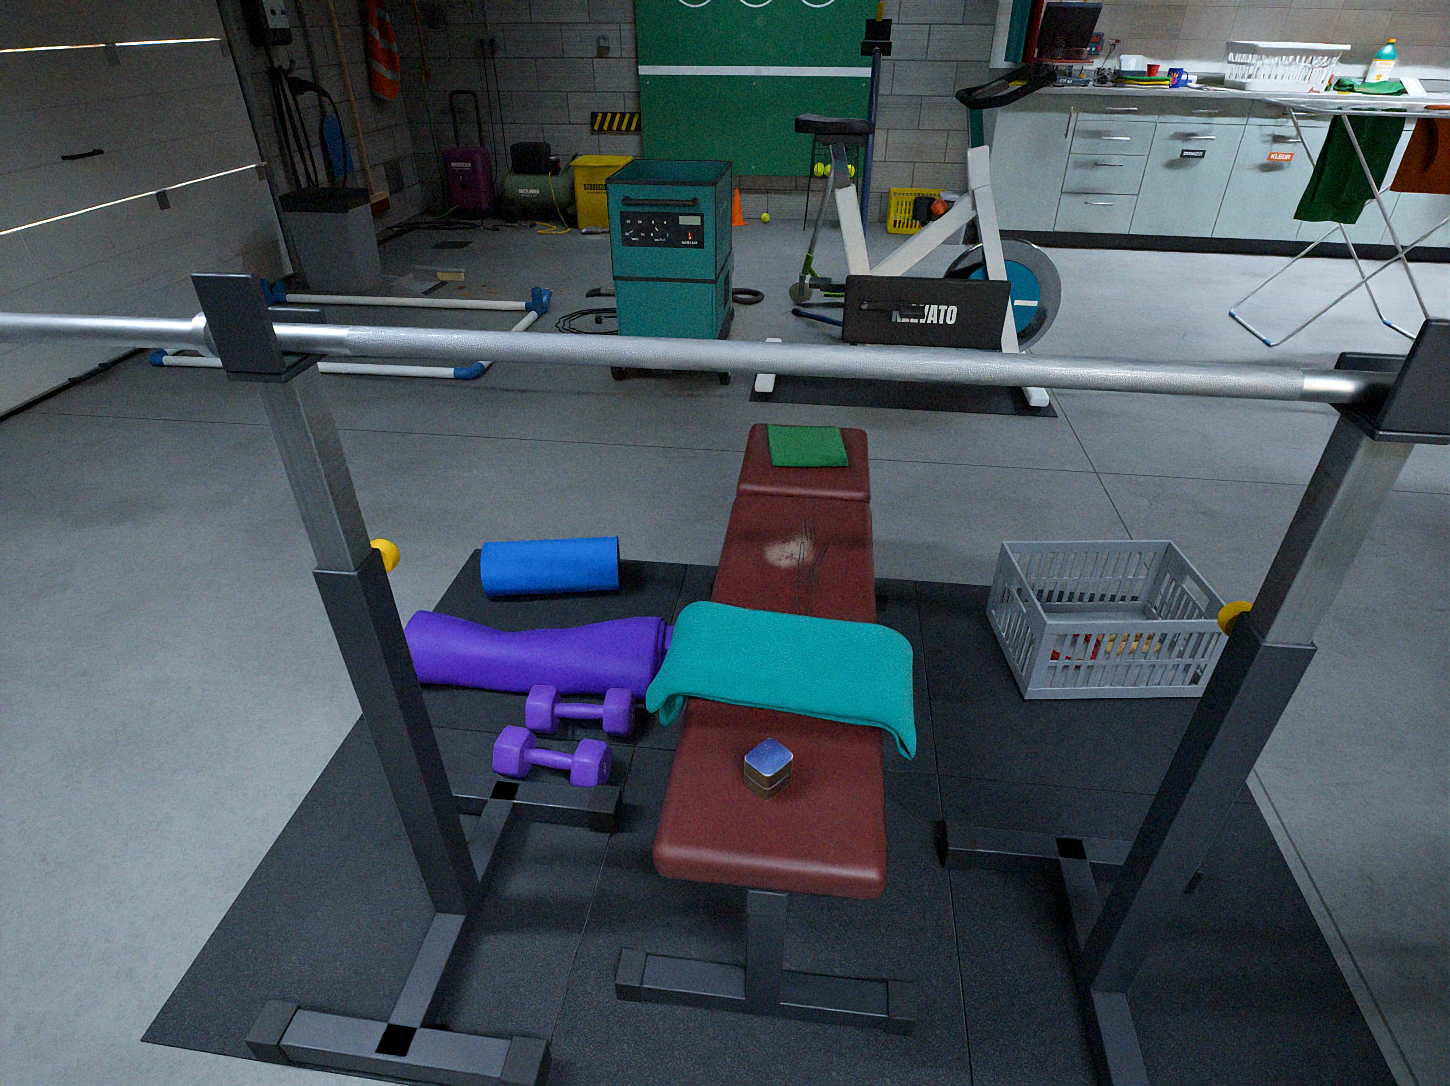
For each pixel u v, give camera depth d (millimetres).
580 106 5477
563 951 1259
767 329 3741
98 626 1930
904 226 5340
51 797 1505
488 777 1478
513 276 4495
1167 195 4810
